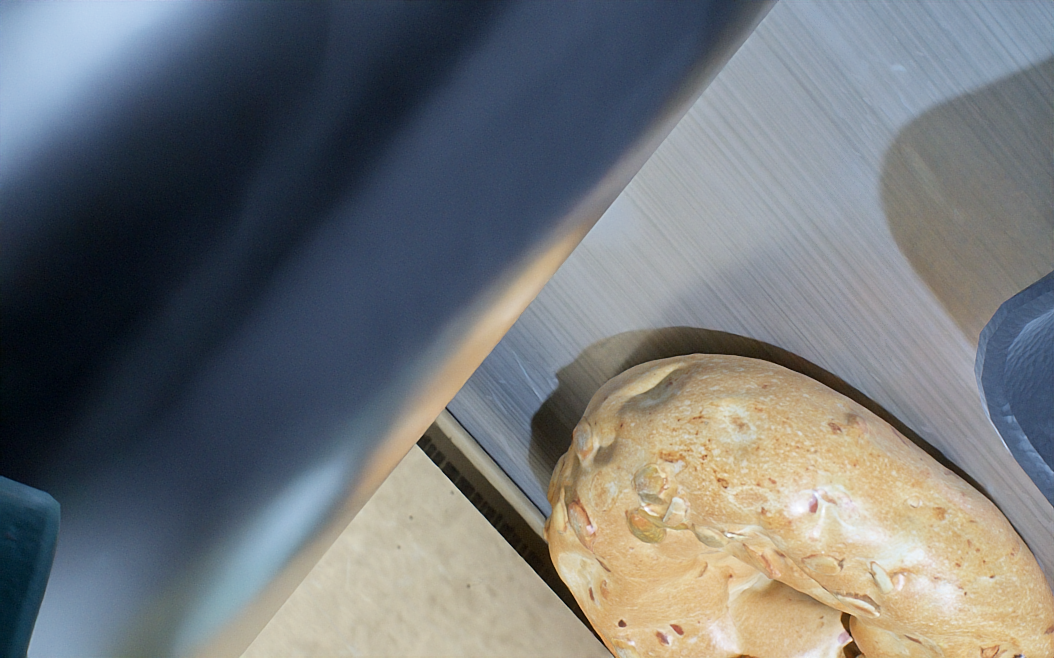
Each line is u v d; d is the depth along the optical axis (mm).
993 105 326
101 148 116
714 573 404
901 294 361
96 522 119
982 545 368
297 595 404
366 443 144
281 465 133
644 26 157
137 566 123
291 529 139
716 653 409
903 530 364
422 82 135
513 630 425
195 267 121
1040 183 331
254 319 126
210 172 121
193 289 121
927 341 365
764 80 346
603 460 388
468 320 151
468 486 444
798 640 405
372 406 141
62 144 114
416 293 140
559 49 147
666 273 388
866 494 363
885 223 353
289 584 146
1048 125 323
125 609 123
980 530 369
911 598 367
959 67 325
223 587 133
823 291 370
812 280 370
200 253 121
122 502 120
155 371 120
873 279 362
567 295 406
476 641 420
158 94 118
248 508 131
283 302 128
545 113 148
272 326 127
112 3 117
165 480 123
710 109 356
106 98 116
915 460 369
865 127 342
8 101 112
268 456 131
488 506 446
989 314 354
